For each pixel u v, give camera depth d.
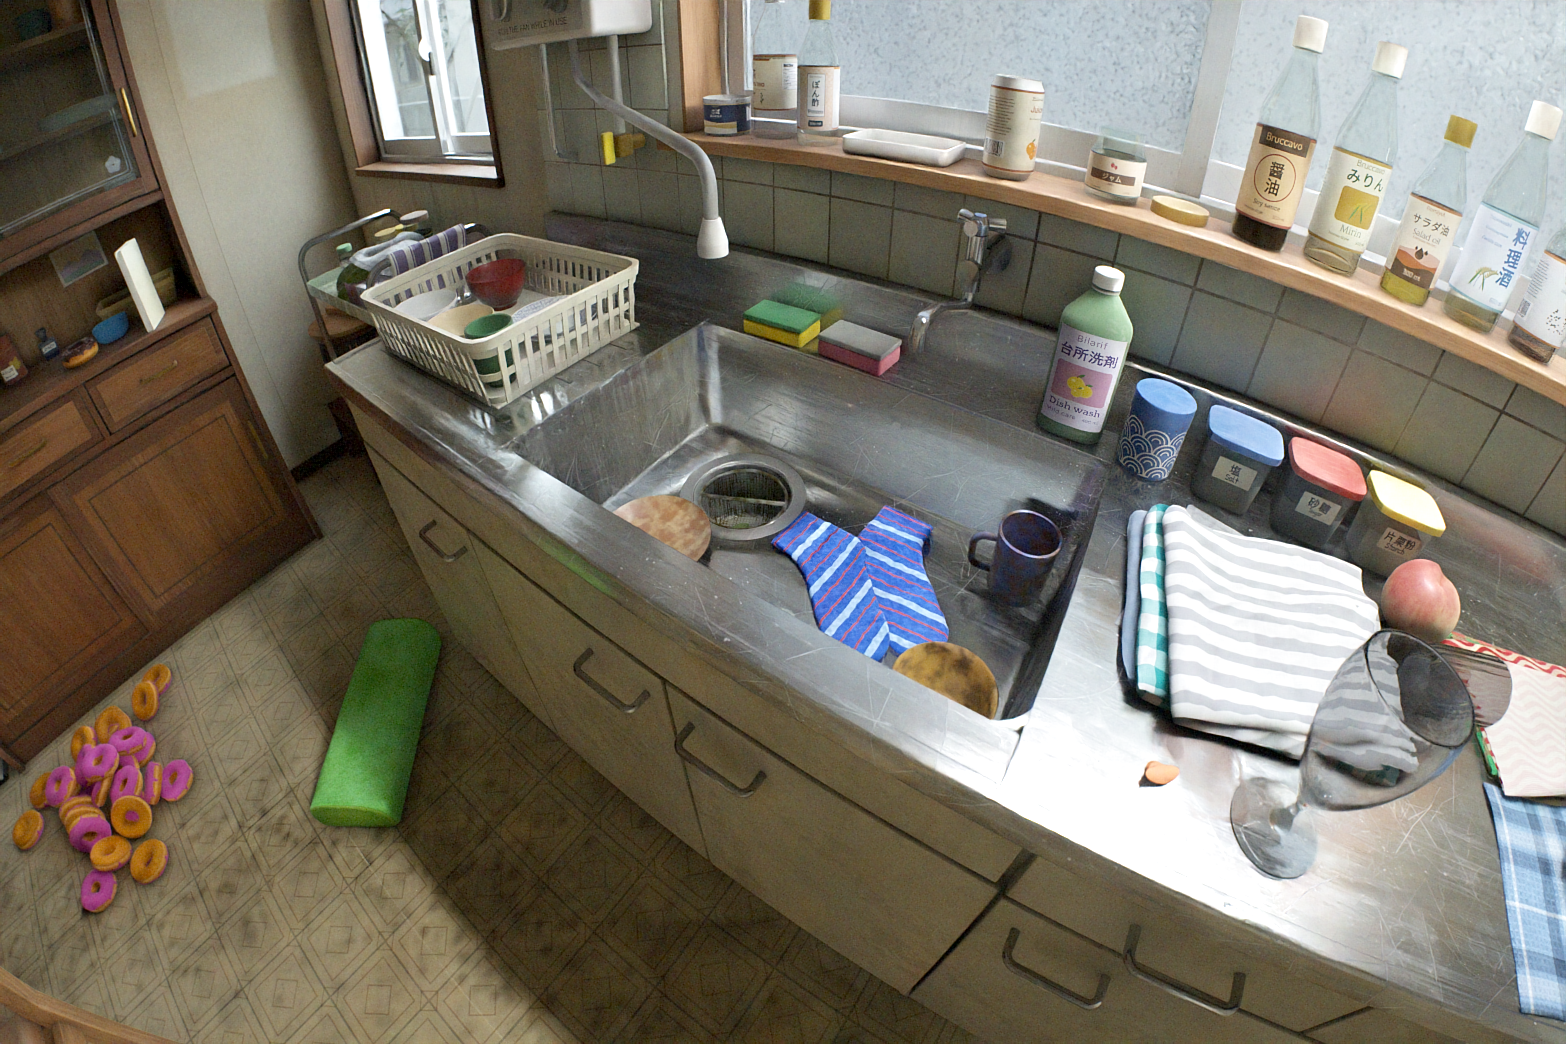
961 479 0.818
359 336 1.712
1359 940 0.272
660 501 0.867
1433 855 0.300
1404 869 0.299
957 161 0.753
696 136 0.889
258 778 1.089
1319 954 0.270
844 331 0.861
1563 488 0.408
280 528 1.576
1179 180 0.639
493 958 0.893
